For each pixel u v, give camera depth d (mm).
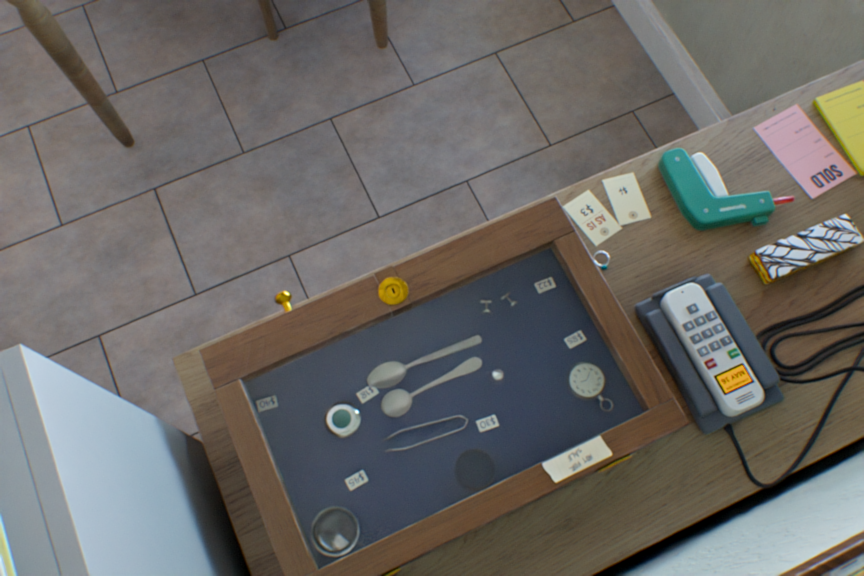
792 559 499
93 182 1992
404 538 783
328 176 1992
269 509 793
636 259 977
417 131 2035
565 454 809
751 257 966
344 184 1984
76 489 553
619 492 880
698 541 832
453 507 793
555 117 2046
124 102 2073
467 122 2043
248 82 2091
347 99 2070
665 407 826
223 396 834
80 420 618
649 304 939
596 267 881
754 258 962
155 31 2150
